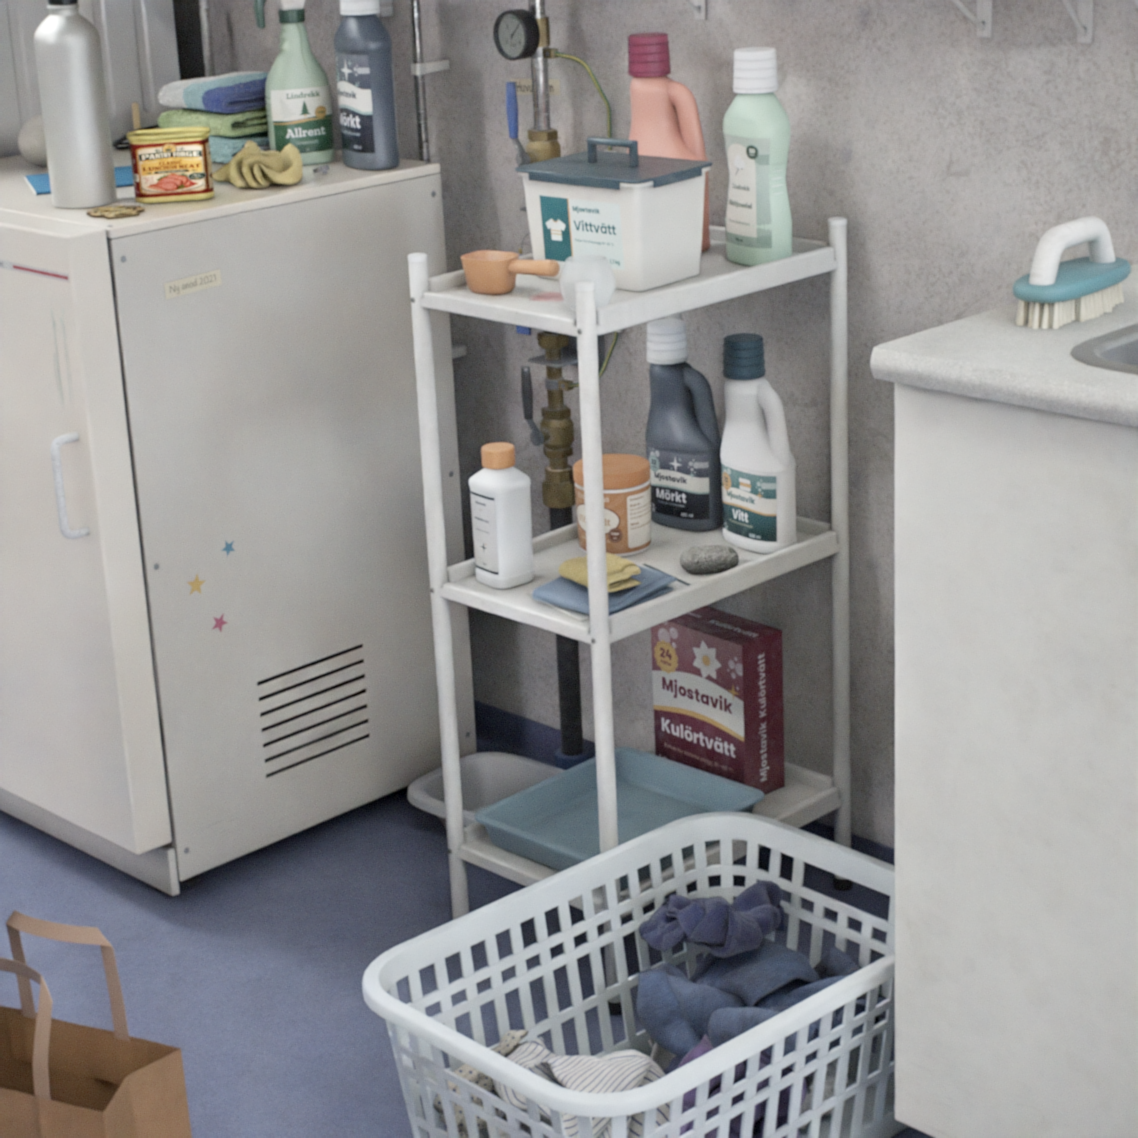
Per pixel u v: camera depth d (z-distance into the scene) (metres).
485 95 3.216
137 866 3.145
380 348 3.156
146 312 2.882
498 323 3.317
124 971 2.939
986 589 2.071
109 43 3.481
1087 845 2.064
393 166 3.131
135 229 2.847
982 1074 2.224
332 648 3.203
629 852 2.631
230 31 3.579
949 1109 2.267
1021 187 2.635
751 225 2.752
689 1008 2.533
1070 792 2.063
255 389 3.023
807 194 2.857
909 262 2.774
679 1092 2.171
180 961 2.957
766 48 2.724
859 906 3.014
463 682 3.391
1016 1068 2.192
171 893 3.100
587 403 2.546
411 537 3.264
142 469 2.925
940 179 2.711
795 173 2.862
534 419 3.315
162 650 3.002
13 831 3.342
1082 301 2.104
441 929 2.469
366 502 3.193
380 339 3.153
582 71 3.073
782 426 2.828
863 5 2.725
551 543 2.939
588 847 2.903
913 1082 2.292
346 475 3.159
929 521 2.097
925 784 2.181
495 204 3.258
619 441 3.203
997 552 2.052
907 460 2.097
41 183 3.123
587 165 2.721
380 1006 2.330
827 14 2.766
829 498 2.959
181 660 3.027
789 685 3.093
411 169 3.133
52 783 3.155
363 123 3.106
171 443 2.948
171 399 2.934
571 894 2.577
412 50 3.212
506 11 2.984
